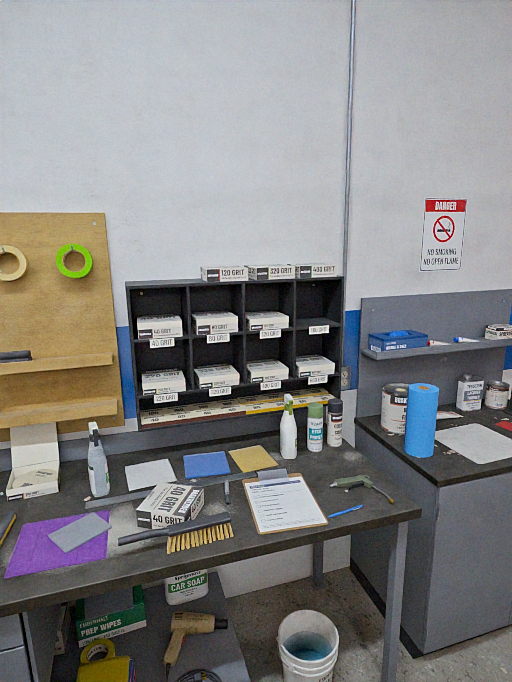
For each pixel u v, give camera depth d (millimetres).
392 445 1896
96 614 1702
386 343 1978
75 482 1642
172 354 1852
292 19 1704
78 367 1614
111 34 1535
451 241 2153
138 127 1626
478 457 1774
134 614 1788
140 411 1839
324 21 1742
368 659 1899
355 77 1830
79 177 1605
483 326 2299
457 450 1834
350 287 2045
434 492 1662
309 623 1876
